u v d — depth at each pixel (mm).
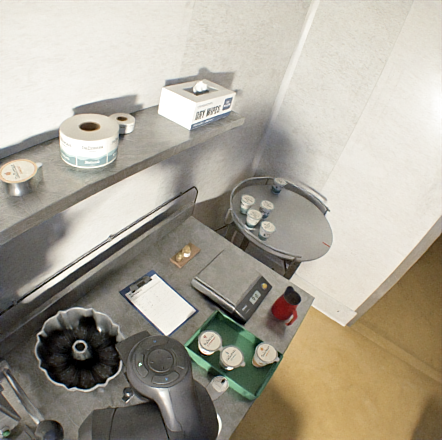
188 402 326
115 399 751
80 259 952
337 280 2053
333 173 1735
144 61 731
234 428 769
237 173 1852
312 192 1869
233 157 1651
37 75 505
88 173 568
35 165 499
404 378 1890
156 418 318
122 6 566
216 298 1073
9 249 674
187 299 1081
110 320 843
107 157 591
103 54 612
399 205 1584
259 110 1582
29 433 577
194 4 740
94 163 577
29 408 344
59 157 582
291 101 1675
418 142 1378
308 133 1709
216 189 1705
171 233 1306
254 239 1409
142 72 751
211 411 347
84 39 546
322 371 1839
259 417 1527
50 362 755
